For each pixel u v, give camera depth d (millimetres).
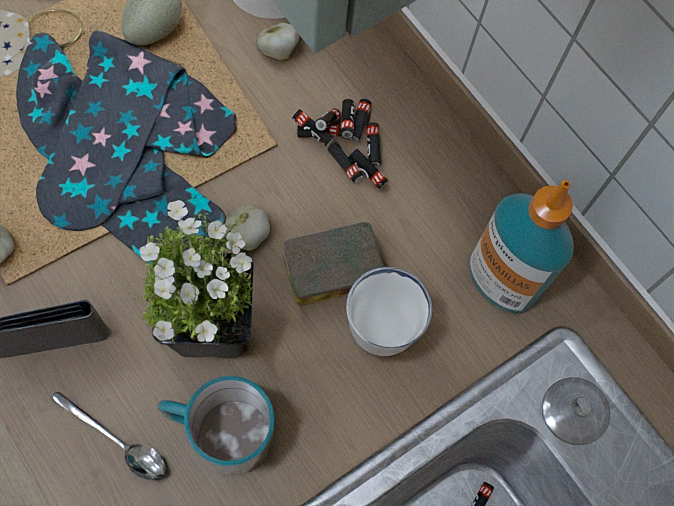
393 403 941
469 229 1012
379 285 925
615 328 978
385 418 936
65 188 1004
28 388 935
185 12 1095
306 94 1066
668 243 854
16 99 1046
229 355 937
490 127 1010
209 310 790
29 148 1025
